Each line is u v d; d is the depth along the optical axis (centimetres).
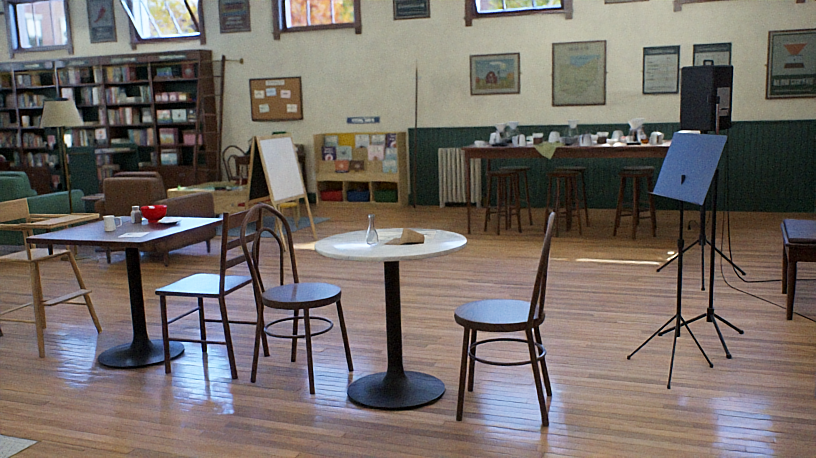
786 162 852.0
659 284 556.8
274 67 1066.9
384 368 400.9
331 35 1027.2
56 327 498.7
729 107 546.2
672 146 386.0
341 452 306.1
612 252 675.2
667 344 423.7
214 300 554.6
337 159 1036.4
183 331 480.1
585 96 918.8
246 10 1065.9
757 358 396.9
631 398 350.4
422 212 956.6
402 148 1001.4
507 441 310.8
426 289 565.9
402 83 1002.2
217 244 781.6
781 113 846.5
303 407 352.9
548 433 317.0
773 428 314.4
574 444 306.1
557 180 752.6
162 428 335.0
